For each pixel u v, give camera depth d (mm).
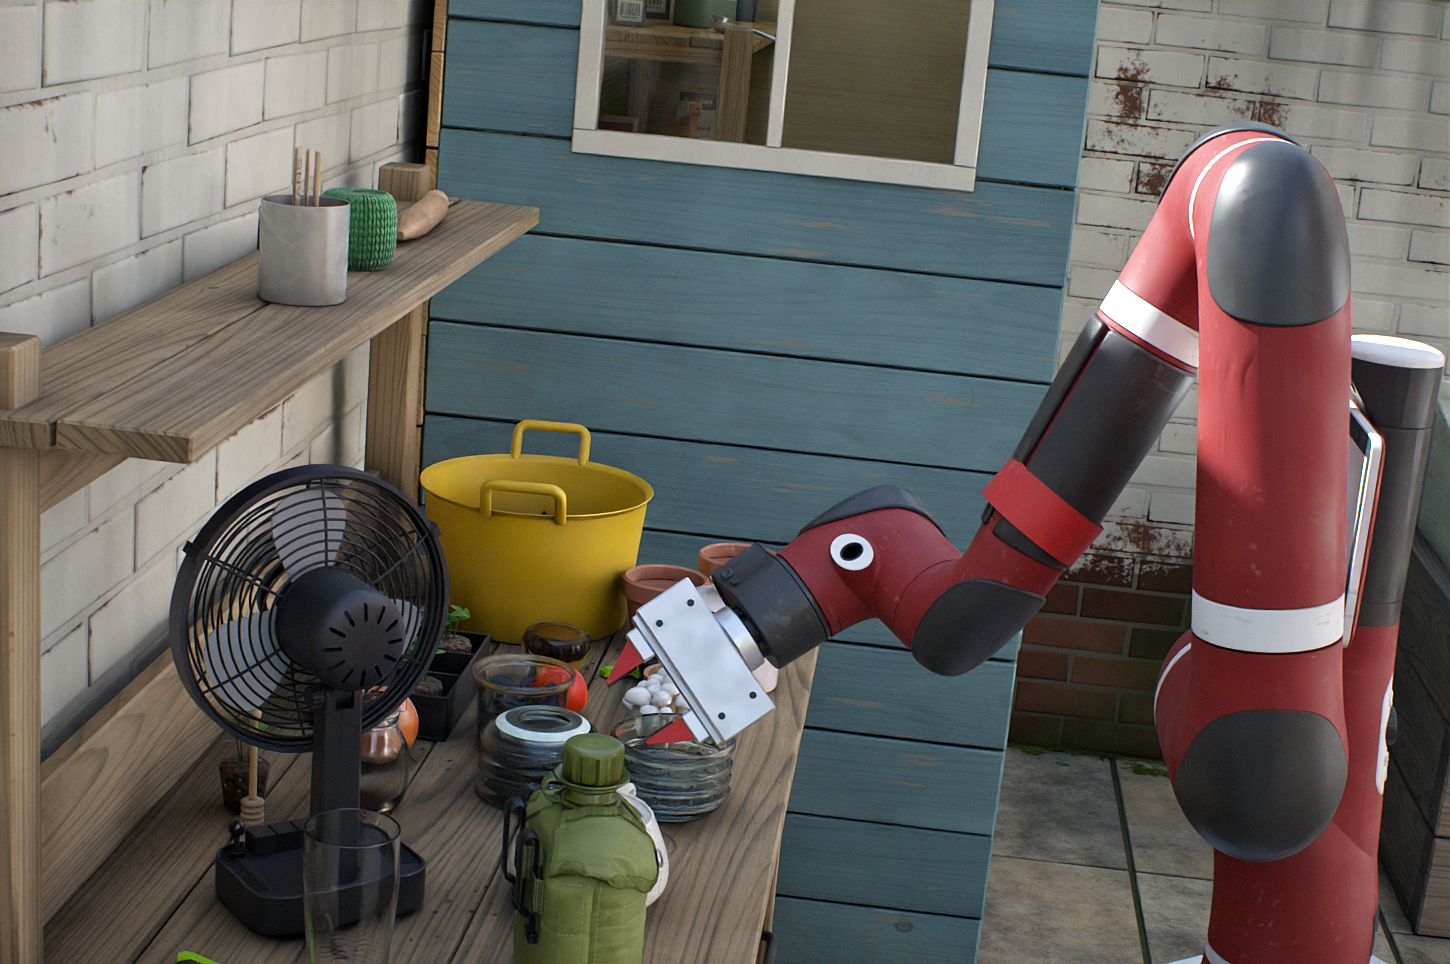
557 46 2709
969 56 2654
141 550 1968
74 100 1691
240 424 1492
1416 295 4381
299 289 1836
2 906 1517
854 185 2715
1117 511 4562
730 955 1718
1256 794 1521
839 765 2914
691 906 1798
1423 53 4257
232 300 1845
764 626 1776
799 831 2945
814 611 1783
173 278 1973
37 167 1634
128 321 1728
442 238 2269
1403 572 1690
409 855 1760
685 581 1794
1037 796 4443
